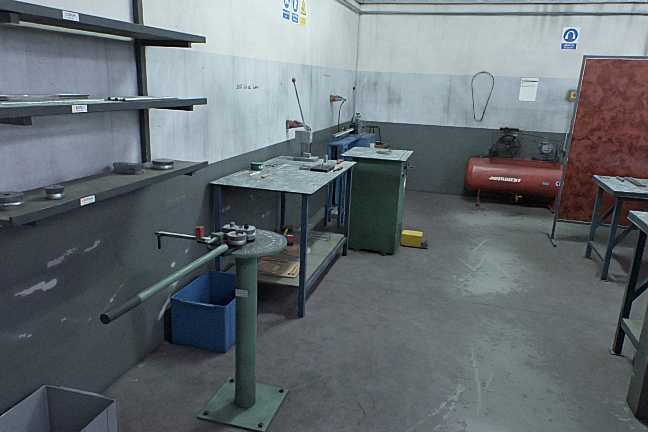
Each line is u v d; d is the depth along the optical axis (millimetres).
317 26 5384
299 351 3037
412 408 2564
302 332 3263
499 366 2987
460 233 5587
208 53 3226
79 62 2185
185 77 2996
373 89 7441
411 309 3667
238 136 3787
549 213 6661
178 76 2923
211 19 3218
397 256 4758
